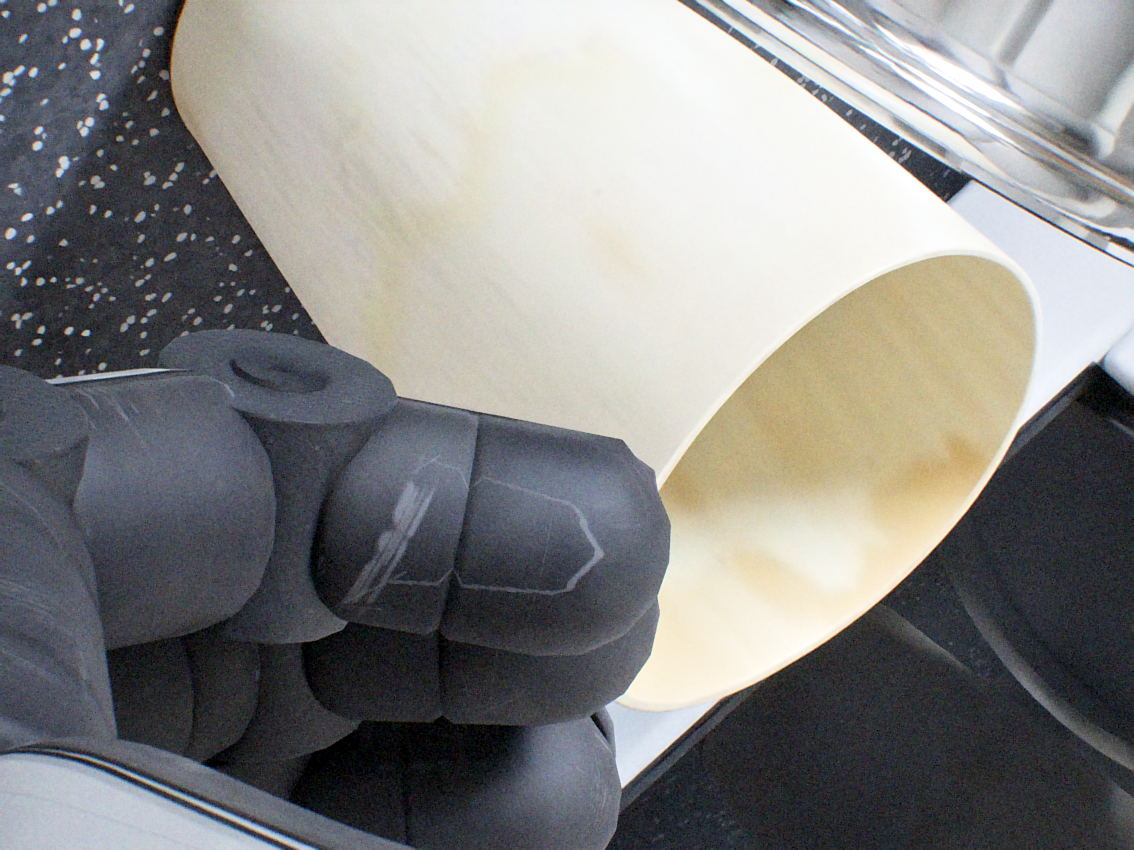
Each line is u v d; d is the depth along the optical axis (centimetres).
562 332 38.7
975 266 41.5
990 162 43.4
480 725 26.6
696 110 39.7
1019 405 42.5
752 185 38.7
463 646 24.7
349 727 25.5
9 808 15.0
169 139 46.4
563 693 24.9
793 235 38.1
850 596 43.5
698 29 41.7
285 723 25.0
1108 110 44.4
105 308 47.9
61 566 18.9
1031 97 43.9
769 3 43.7
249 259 49.3
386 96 41.3
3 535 18.7
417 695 24.9
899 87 43.1
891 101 43.2
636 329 38.1
